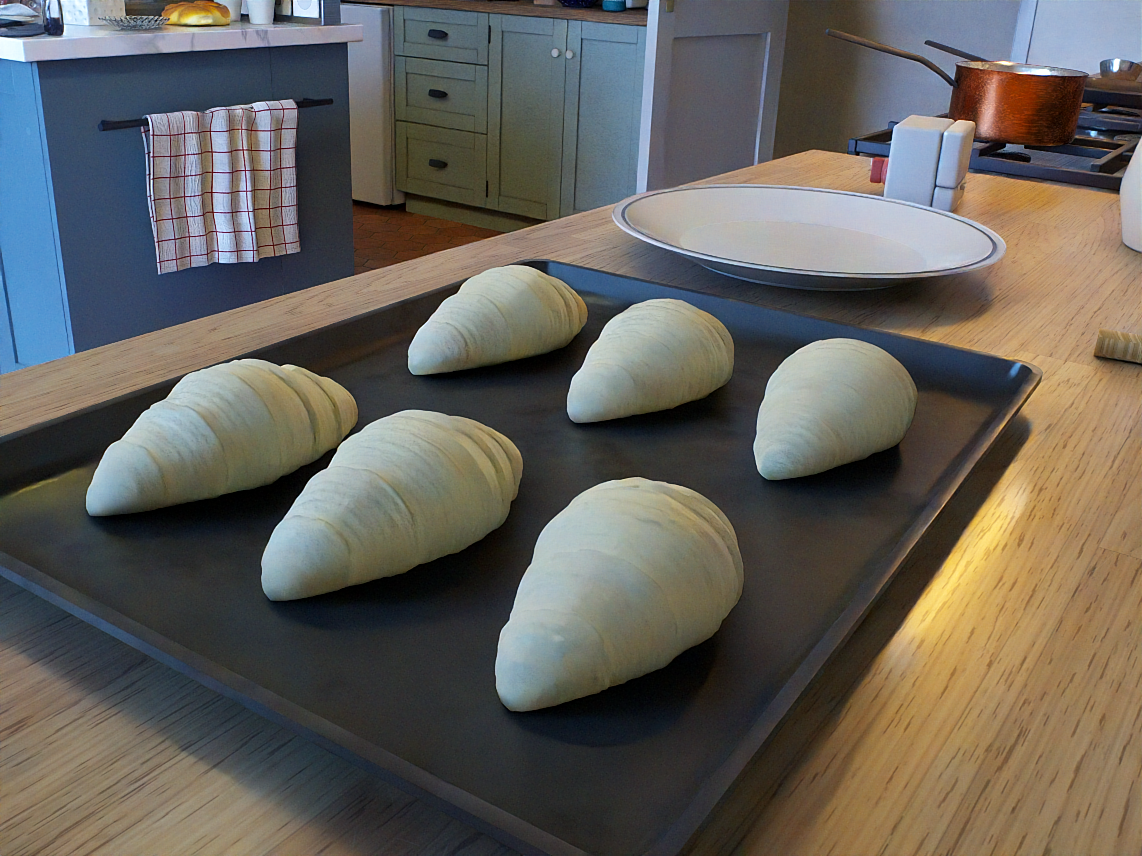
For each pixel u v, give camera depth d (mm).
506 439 425
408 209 4915
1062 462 484
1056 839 273
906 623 360
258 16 2629
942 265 740
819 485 448
